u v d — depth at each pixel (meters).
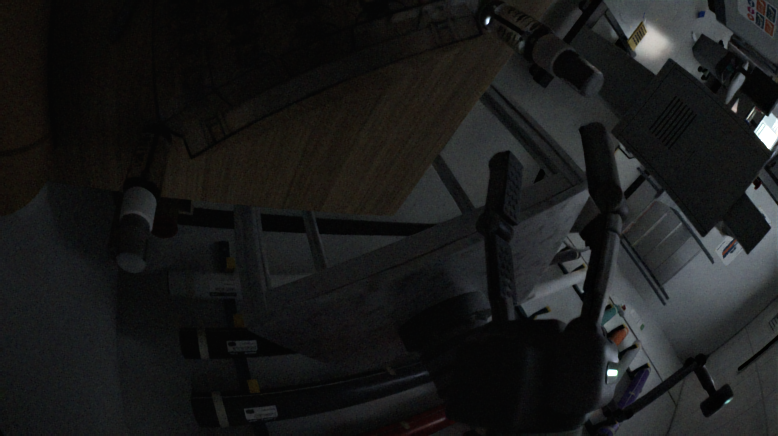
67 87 0.102
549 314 2.234
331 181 0.302
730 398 0.374
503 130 1.846
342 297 0.407
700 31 1.957
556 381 0.079
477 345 0.083
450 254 0.443
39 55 0.053
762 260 2.315
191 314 0.925
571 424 0.074
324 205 0.322
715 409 0.388
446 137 0.327
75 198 0.409
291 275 1.190
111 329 0.595
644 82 1.076
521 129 0.595
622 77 1.152
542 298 2.344
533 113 1.846
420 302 0.544
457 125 0.320
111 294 0.667
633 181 3.868
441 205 2.152
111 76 0.125
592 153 0.124
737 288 2.536
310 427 0.885
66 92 0.103
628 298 3.317
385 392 1.033
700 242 2.797
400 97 0.266
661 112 0.974
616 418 0.482
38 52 0.051
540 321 0.098
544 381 0.078
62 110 0.108
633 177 3.737
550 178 0.518
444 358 0.550
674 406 2.092
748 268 2.462
